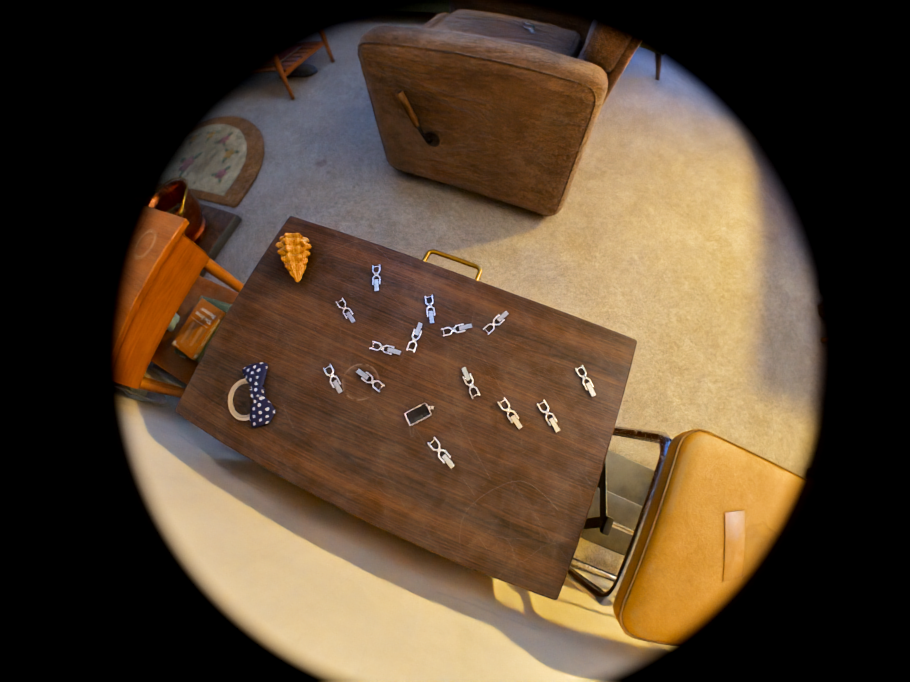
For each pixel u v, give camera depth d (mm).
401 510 469
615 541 724
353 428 503
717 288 1200
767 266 1237
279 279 578
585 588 477
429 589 501
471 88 825
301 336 546
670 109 1515
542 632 482
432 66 796
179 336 891
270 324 552
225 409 509
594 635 521
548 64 716
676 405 1069
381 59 816
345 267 584
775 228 1301
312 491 475
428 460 490
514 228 1266
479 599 532
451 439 499
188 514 374
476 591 561
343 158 1379
